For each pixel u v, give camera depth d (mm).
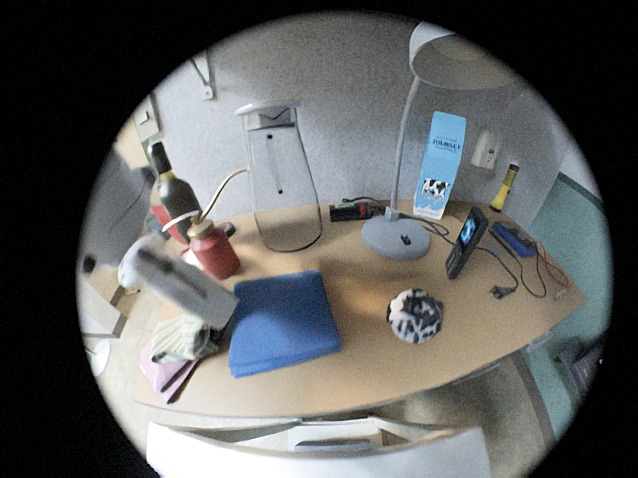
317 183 453
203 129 277
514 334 220
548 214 578
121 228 69
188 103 217
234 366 189
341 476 104
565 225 495
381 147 401
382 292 282
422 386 186
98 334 778
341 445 455
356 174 451
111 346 811
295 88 267
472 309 257
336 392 185
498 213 514
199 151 311
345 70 250
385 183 482
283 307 249
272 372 198
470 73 116
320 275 289
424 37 69
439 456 109
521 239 359
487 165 417
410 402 789
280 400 177
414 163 442
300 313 243
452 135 301
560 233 531
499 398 732
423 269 317
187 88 190
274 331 224
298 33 169
